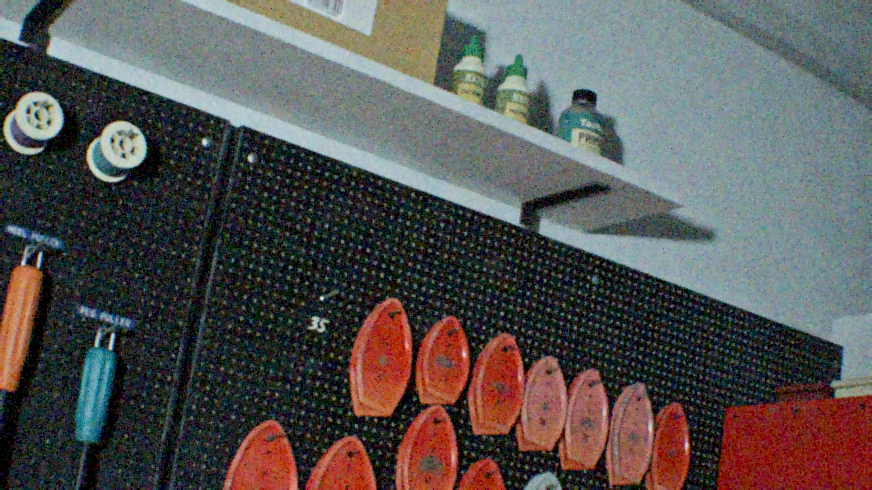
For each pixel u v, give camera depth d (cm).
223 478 143.7
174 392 145.1
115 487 136.2
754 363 195.9
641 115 194.1
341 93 146.8
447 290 165.2
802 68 218.6
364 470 151.9
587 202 170.0
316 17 139.4
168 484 140.4
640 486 178.8
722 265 199.3
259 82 147.3
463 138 154.6
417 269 163.1
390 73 142.2
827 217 216.4
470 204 173.1
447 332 162.4
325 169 157.7
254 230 150.9
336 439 152.8
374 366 154.9
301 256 153.9
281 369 150.1
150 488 138.5
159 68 147.6
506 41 181.2
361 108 150.4
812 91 219.5
